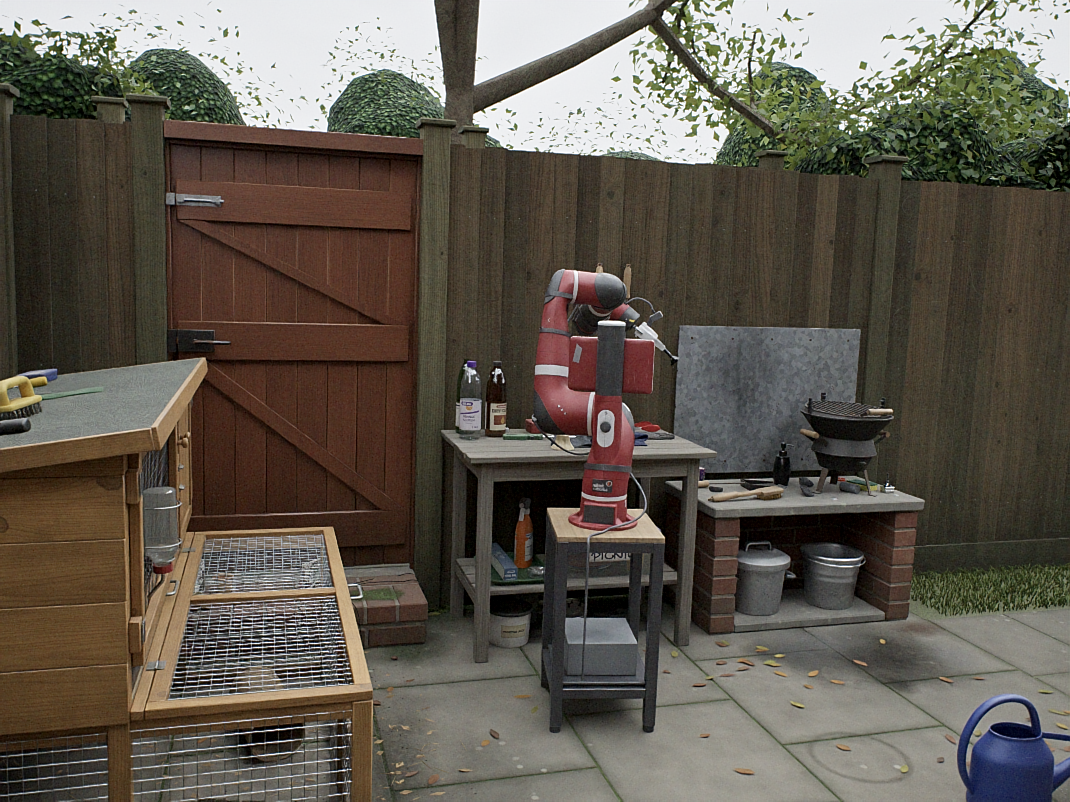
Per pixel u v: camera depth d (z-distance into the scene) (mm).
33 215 3112
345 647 2087
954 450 4271
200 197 3277
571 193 3609
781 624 3581
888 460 4174
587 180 3624
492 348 3602
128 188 3176
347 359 3491
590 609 3736
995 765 2348
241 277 3371
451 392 3588
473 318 3564
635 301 3739
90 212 3158
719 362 3850
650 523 2811
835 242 3964
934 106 4503
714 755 2615
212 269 3341
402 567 3680
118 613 1680
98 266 3183
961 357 4217
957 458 4278
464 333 3566
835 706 2947
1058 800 2445
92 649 1675
